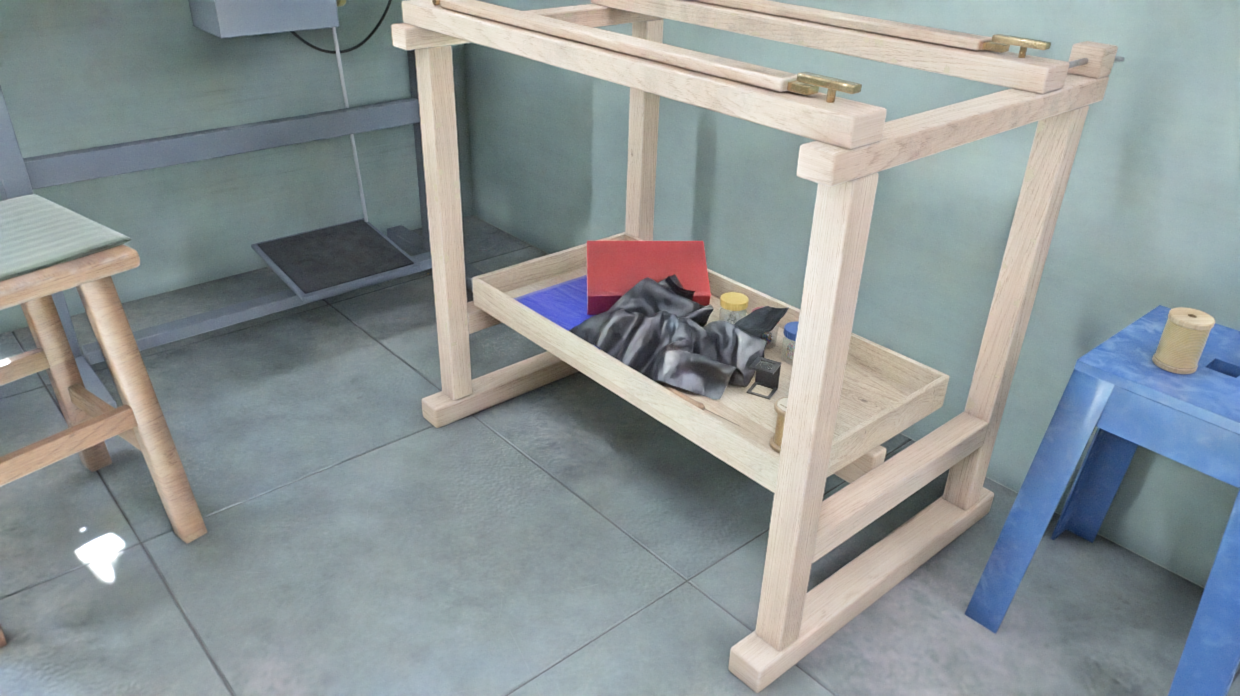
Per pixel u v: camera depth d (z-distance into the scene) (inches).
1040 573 51.38
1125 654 46.31
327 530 53.14
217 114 77.47
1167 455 38.95
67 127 70.57
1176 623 48.28
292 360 70.39
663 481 58.01
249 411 63.99
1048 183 43.99
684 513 55.26
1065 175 44.24
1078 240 50.16
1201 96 43.69
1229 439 36.89
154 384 66.85
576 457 60.07
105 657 44.61
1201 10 42.65
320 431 62.03
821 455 38.74
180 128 75.97
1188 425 37.92
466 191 97.27
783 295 67.99
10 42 66.16
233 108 78.15
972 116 36.07
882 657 45.72
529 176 88.61
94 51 69.80
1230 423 36.67
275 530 53.04
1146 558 52.77
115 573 49.68
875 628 47.42
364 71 84.59
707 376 49.79
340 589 48.98
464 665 44.63
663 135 72.59
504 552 51.83
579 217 84.44
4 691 42.74
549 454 60.29
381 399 65.77
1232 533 37.60
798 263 65.93
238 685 43.30
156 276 79.33
